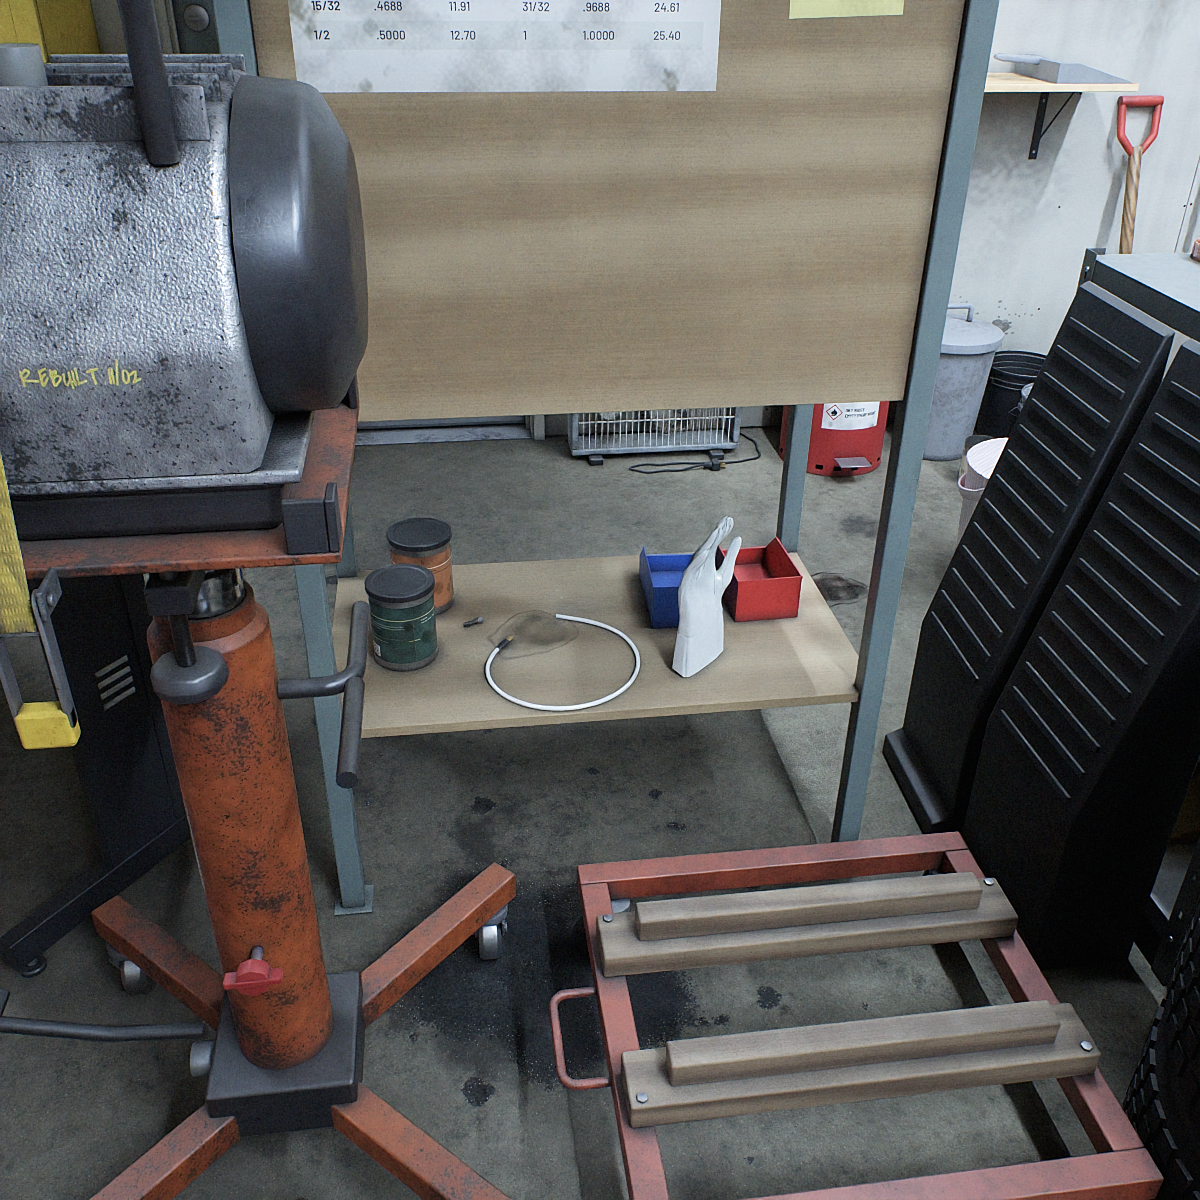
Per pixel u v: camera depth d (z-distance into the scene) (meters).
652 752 2.182
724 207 1.356
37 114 0.754
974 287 3.447
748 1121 1.512
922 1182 1.283
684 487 3.208
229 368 0.802
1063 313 3.530
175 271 0.780
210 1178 1.434
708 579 1.743
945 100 1.328
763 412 3.561
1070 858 1.615
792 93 1.301
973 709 1.841
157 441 0.833
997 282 3.449
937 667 1.984
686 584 1.699
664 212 1.349
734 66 1.278
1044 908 1.664
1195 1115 1.245
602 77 1.264
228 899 1.202
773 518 3.048
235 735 1.097
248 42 1.190
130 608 1.680
